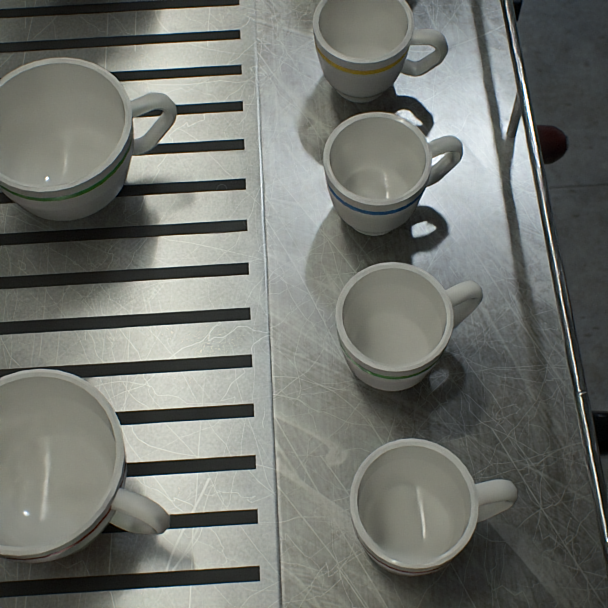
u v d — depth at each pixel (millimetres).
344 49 702
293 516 571
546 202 601
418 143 621
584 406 545
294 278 638
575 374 554
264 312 627
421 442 531
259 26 728
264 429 594
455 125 688
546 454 585
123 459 519
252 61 714
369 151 648
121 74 710
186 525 569
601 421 784
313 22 658
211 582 555
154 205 663
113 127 658
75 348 618
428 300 587
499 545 562
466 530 511
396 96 699
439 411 597
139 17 734
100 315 628
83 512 564
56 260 646
